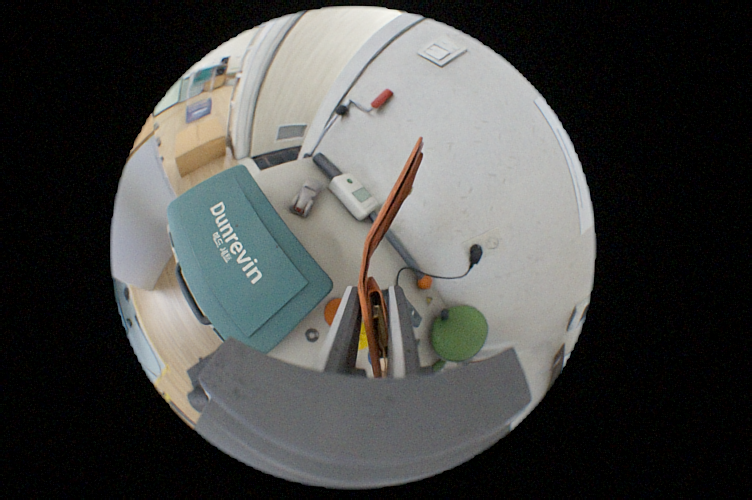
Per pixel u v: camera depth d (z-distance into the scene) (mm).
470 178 235
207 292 107
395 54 112
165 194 250
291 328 148
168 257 416
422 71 126
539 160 79
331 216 331
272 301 146
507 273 261
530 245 182
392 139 291
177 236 96
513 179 159
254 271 146
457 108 154
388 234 364
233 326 112
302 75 510
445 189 289
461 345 245
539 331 171
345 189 329
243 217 158
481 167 203
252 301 134
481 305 368
